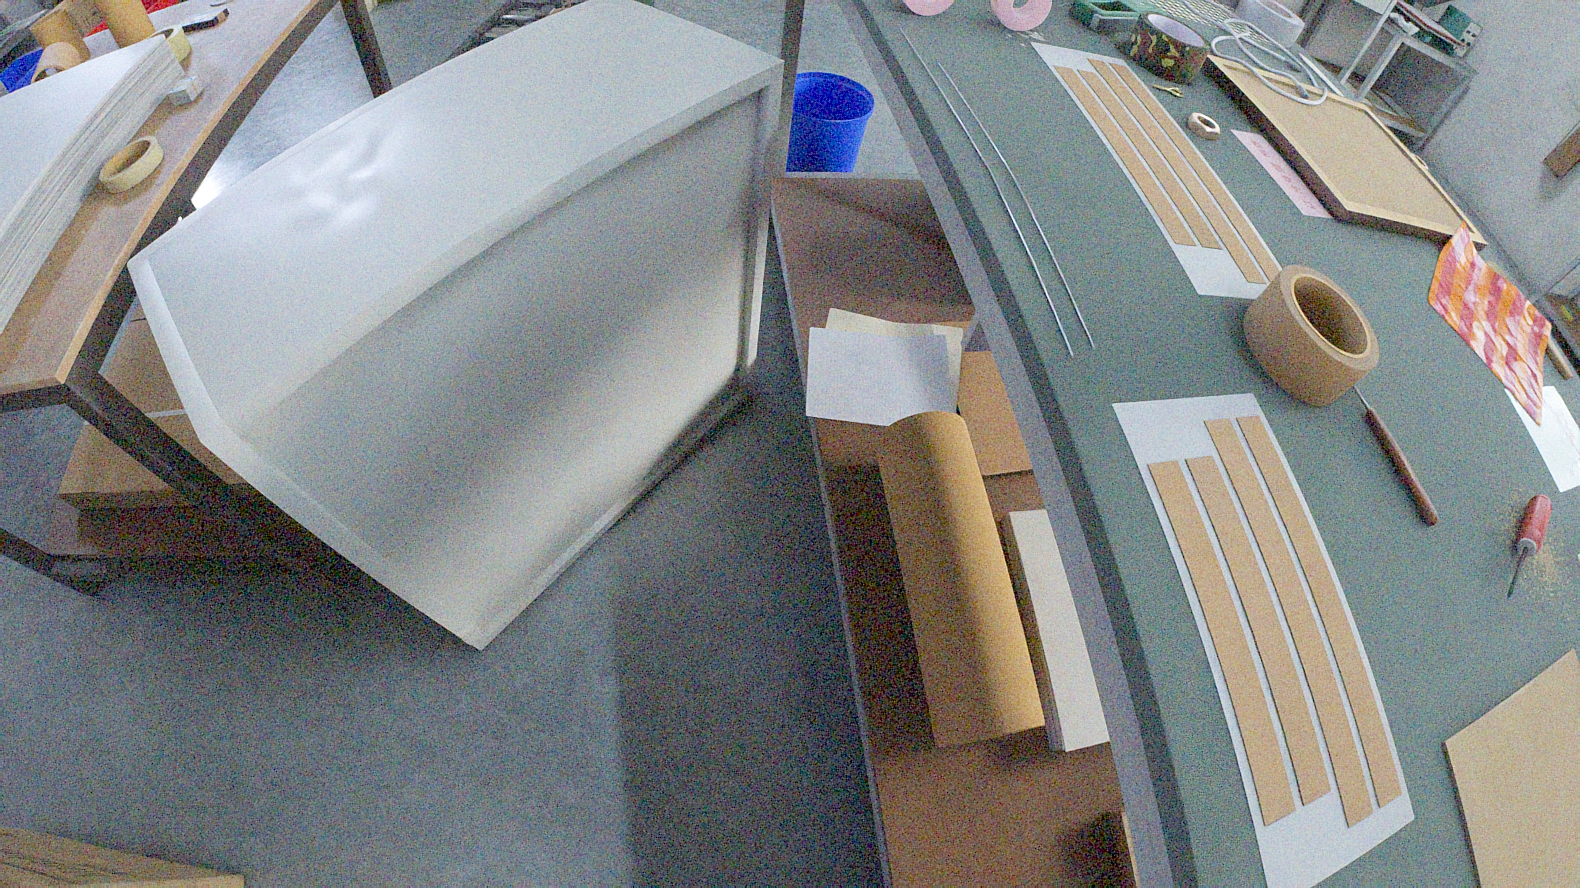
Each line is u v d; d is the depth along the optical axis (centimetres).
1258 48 80.3
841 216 146.8
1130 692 30.2
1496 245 242.2
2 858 45.6
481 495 83.5
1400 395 41.4
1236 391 39.2
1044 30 67.0
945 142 50.4
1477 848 22.5
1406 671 29.0
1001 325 44.6
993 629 83.3
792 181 152.3
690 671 108.8
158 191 57.5
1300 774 25.9
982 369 123.7
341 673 101.2
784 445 133.6
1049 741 89.9
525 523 97.8
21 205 46.3
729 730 104.1
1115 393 37.9
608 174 66.3
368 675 101.8
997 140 51.5
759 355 145.0
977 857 80.9
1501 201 238.4
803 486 129.1
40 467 111.9
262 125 187.6
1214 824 24.8
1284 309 37.7
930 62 58.2
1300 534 33.5
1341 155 60.5
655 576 117.2
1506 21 202.8
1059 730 87.1
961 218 48.4
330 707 97.7
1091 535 34.2
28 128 54.2
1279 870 23.4
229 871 79.0
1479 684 28.4
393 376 58.6
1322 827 24.4
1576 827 22.1
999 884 78.8
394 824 89.3
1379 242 53.7
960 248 50.2
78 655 92.0
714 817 96.4
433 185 57.8
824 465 112.5
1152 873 27.4
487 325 65.8
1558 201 201.9
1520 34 197.1
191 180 63.9
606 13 79.3
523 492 92.1
